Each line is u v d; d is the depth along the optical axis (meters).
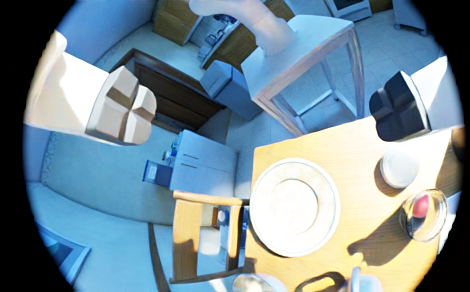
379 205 0.099
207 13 0.245
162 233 0.815
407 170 0.070
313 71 1.091
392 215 0.075
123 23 0.600
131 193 0.886
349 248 0.106
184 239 0.281
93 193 0.566
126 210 0.793
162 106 2.530
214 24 1.464
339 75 0.838
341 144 0.181
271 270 0.179
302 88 1.158
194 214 0.330
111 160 0.795
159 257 0.449
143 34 1.073
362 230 0.104
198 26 1.472
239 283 0.169
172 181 0.959
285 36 0.311
